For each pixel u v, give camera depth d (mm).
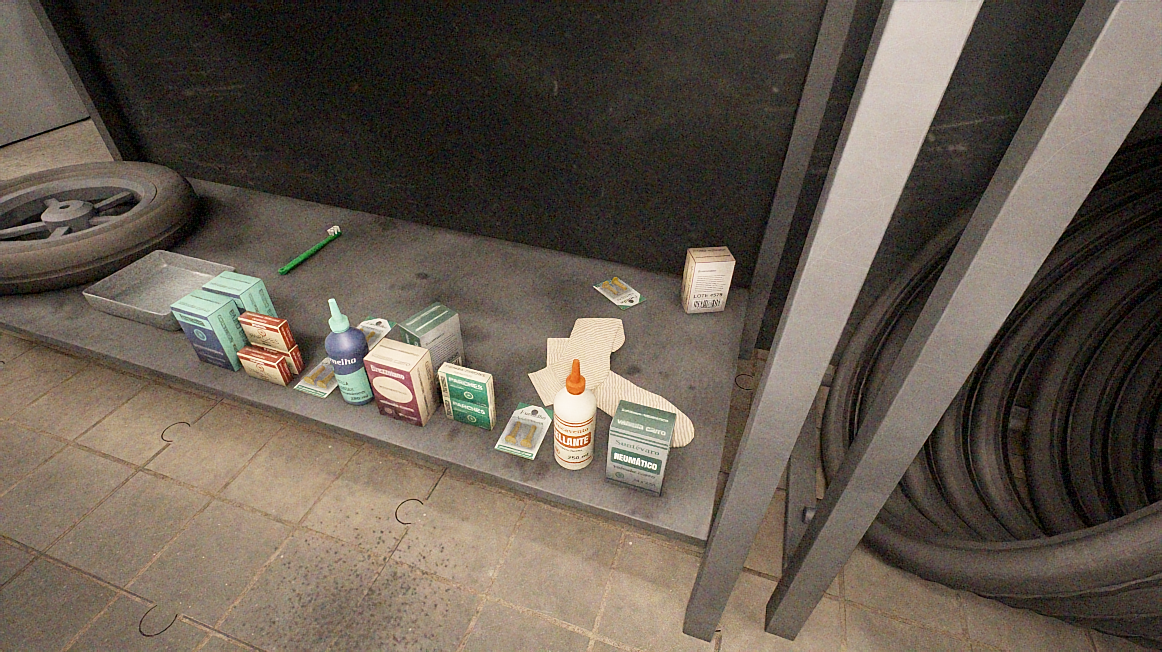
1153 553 422
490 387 765
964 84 827
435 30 1039
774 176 999
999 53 792
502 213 1244
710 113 969
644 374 910
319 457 982
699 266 973
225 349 863
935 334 421
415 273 1125
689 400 866
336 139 1269
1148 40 285
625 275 1137
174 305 839
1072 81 306
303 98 1230
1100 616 490
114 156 1482
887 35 287
